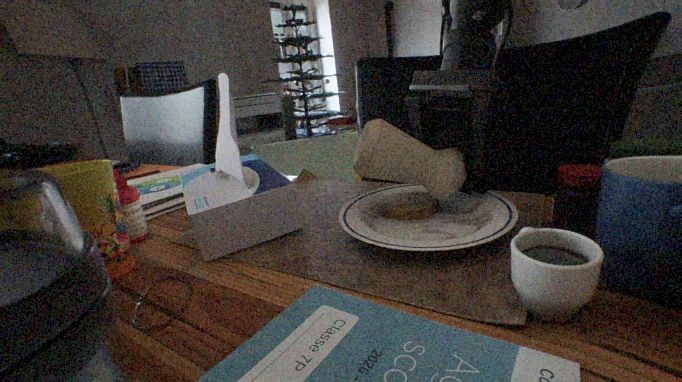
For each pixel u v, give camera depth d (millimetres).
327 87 5466
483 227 367
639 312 253
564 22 4532
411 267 340
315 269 355
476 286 300
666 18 413
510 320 250
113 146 2750
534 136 498
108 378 117
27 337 91
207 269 380
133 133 1077
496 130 531
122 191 458
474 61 395
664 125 1860
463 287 301
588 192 336
